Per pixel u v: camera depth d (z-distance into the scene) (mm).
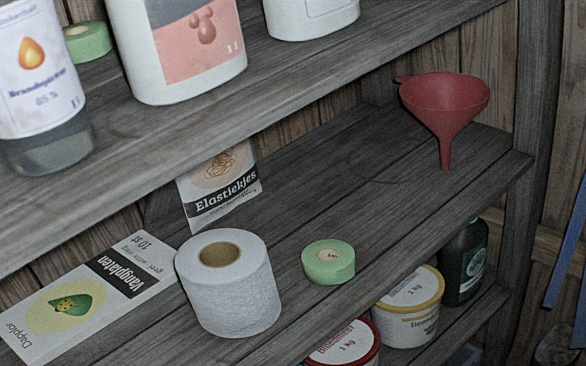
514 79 1071
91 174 445
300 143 1053
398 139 1033
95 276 801
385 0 680
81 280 797
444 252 1069
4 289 842
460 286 1110
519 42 854
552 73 875
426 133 1039
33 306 760
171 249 835
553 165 1120
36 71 401
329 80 534
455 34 1100
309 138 1063
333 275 762
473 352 1300
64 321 734
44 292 781
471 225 1047
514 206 1049
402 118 1087
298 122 1159
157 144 469
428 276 1055
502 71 1079
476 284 1147
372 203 901
